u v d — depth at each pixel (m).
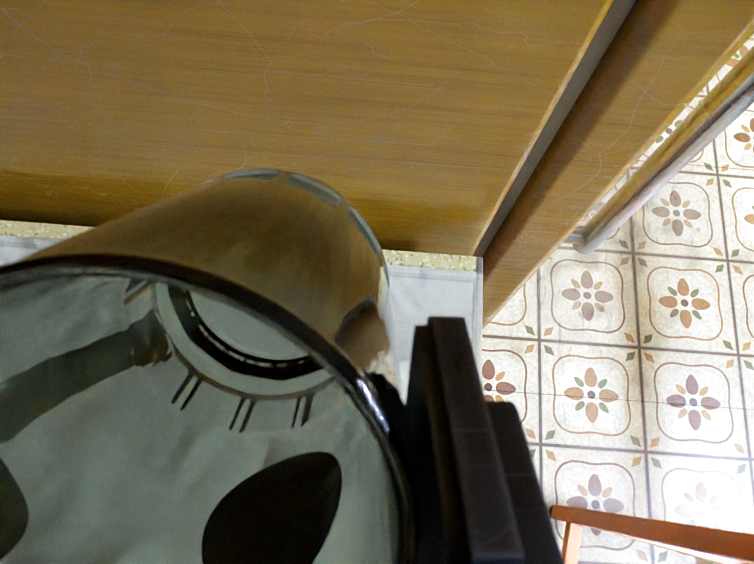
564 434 1.294
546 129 0.330
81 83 0.298
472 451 0.067
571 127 0.314
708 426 1.311
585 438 1.293
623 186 0.458
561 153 0.335
